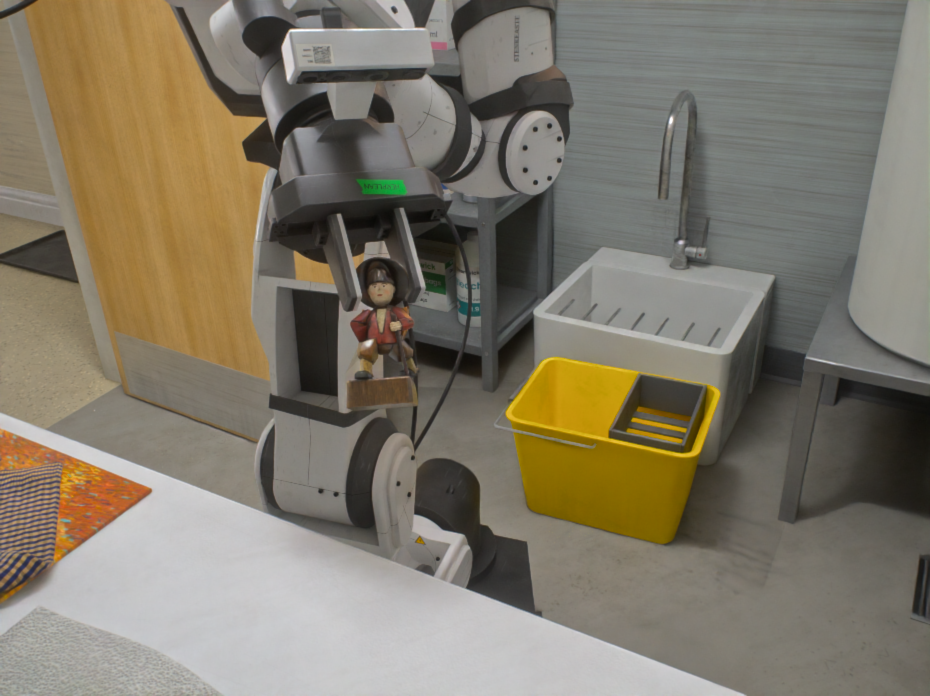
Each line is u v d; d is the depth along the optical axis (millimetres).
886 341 1743
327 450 1061
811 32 2040
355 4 634
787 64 2096
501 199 2344
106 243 2238
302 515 1181
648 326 2437
